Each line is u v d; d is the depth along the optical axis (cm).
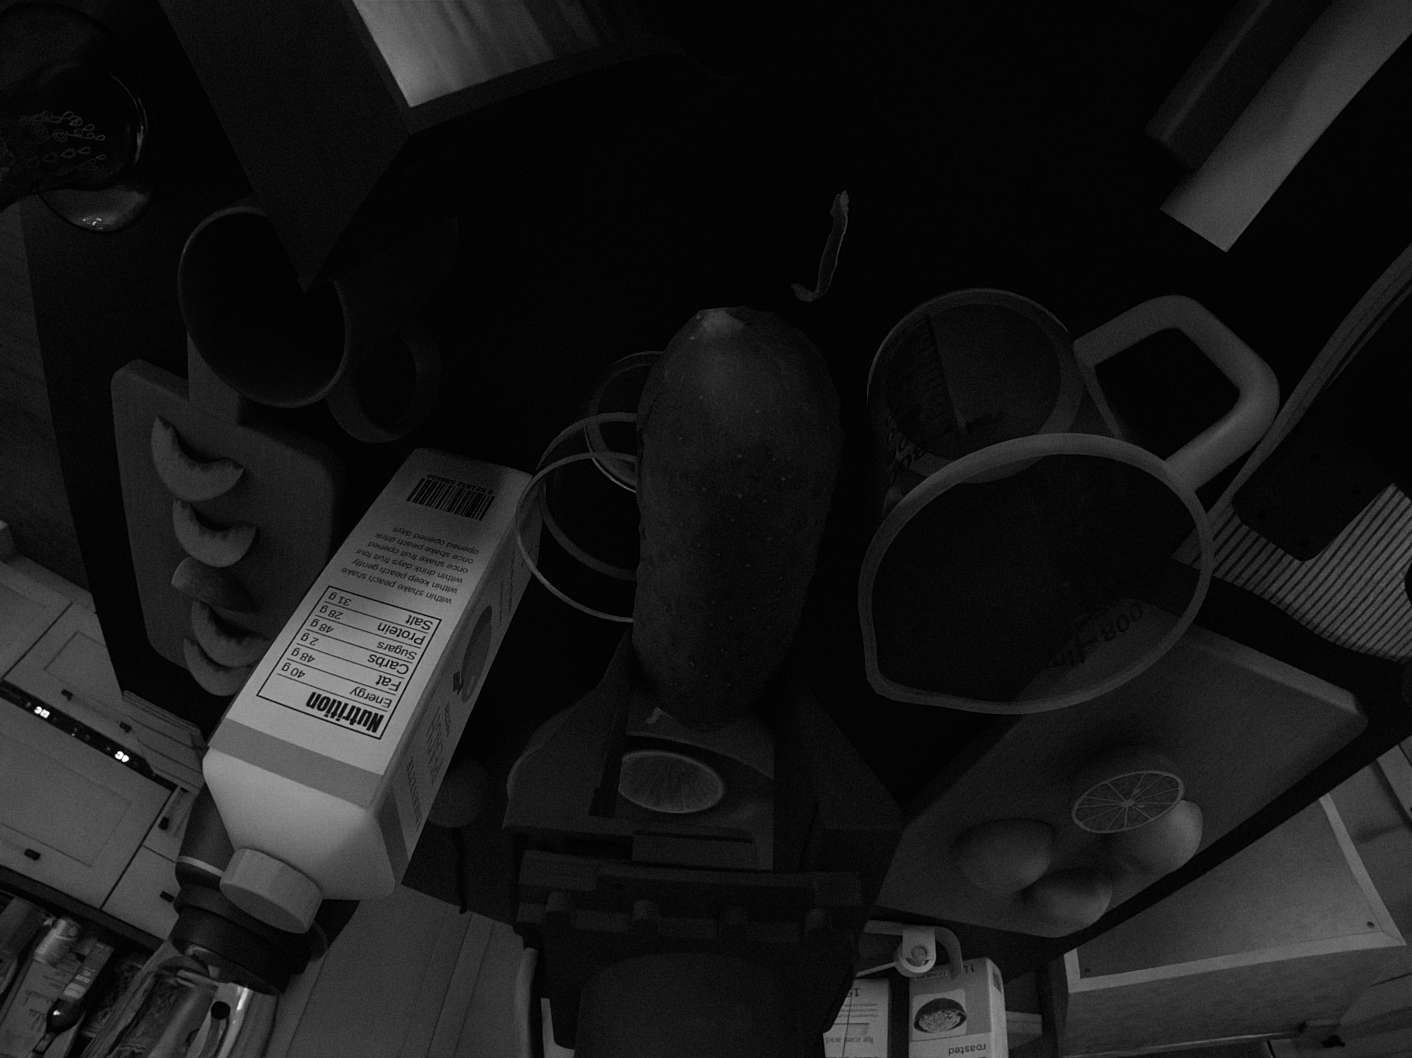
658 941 16.2
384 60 13.0
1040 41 24.3
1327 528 33.4
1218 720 41.3
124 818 162.8
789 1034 15.6
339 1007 156.2
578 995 17.5
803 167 28.7
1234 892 92.1
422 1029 160.5
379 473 40.8
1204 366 30.9
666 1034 14.5
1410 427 25.3
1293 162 16.5
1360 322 27.9
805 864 19.2
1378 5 16.4
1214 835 49.1
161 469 38.3
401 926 179.4
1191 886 95.8
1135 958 90.9
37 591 193.2
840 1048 69.1
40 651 181.3
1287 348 29.5
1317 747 42.1
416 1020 161.6
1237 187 19.6
